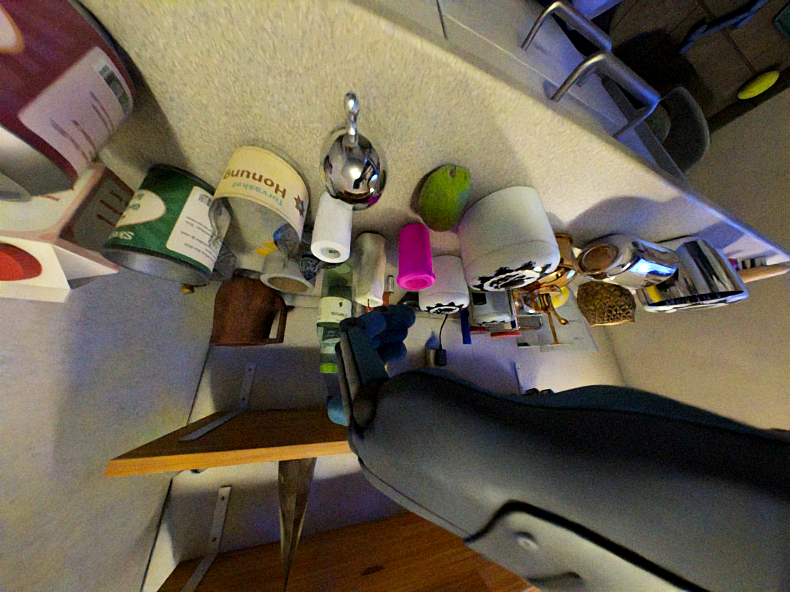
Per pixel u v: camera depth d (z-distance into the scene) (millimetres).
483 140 143
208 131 138
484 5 245
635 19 492
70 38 78
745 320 603
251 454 255
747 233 235
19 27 67
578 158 153
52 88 75
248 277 364
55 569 202
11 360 166
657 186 175
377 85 114
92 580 237
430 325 646
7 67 65
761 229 588
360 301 255
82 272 161
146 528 308
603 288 376
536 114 126
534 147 146
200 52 100
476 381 634
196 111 126
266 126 136
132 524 285
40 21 71
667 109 667
